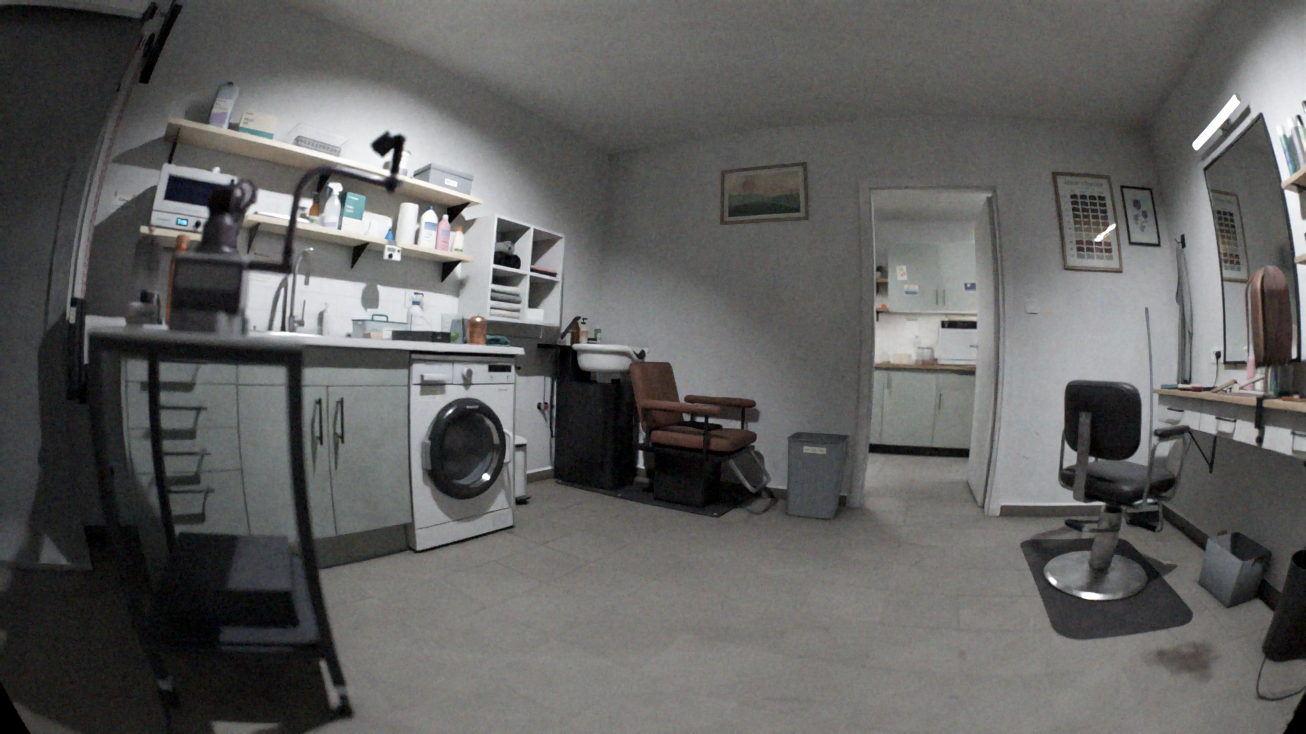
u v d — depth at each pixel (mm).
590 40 2311
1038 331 2360
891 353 5172
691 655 1305
